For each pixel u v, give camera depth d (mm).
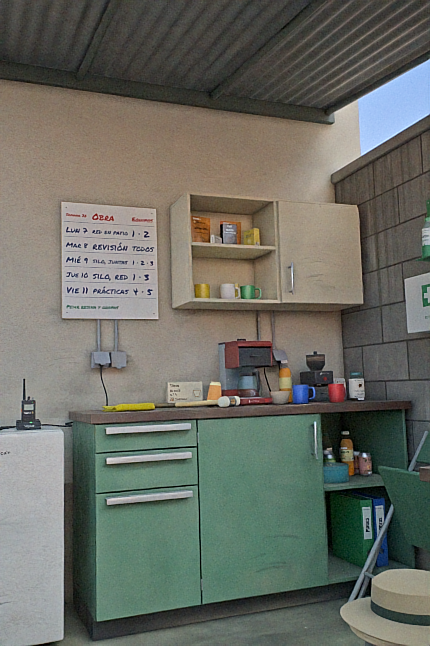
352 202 3766
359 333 3683
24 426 2739
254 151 3779
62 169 3358
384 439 3363
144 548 2678
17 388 3157
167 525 2723
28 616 2509
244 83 3566
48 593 2543
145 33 2941
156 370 3418
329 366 3798
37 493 2569
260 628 2707
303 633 2641
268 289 3490
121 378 3346
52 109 3375
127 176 3481
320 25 2848
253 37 2976
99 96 3475
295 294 3408
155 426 2717
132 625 2693
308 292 3437
